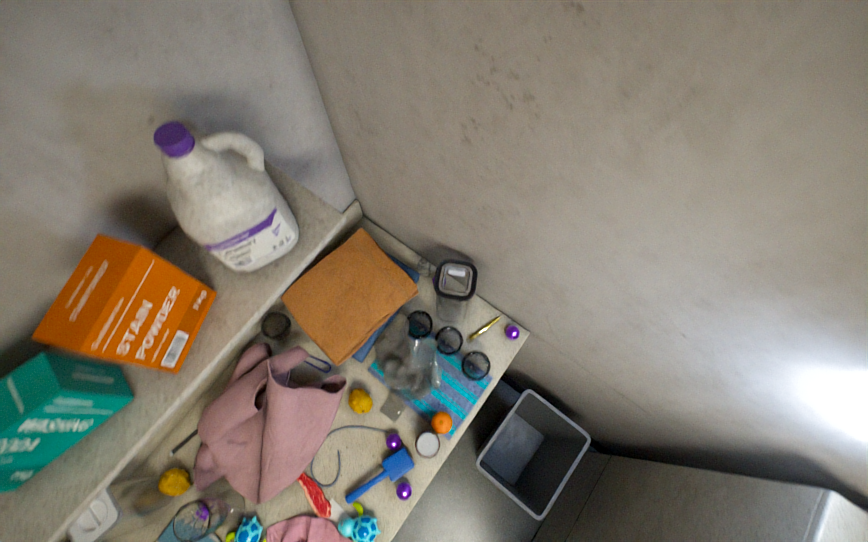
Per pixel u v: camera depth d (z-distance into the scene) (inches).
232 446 43.26
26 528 24.24
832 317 20.41
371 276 47.63
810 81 13.56
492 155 27.66
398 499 44.06
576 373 52.20
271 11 27.88
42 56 19.35
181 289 25.67
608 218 25.20
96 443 25.91
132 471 44.74
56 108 20.96
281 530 42.95
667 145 18.70
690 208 20.66
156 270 23.23
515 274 40.36
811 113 14.24
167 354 25.93
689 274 24.50
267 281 29.78
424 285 52.84
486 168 29.31
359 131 37.45
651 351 35.02
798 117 14.58
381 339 50.36
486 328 50.34
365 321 46.07
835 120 13.97
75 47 20.19
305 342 50.29
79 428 24.91
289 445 42.30
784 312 22.12
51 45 19.39
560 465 63.12
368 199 50.47
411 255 54.36
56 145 21.89
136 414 26.52
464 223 38.65
